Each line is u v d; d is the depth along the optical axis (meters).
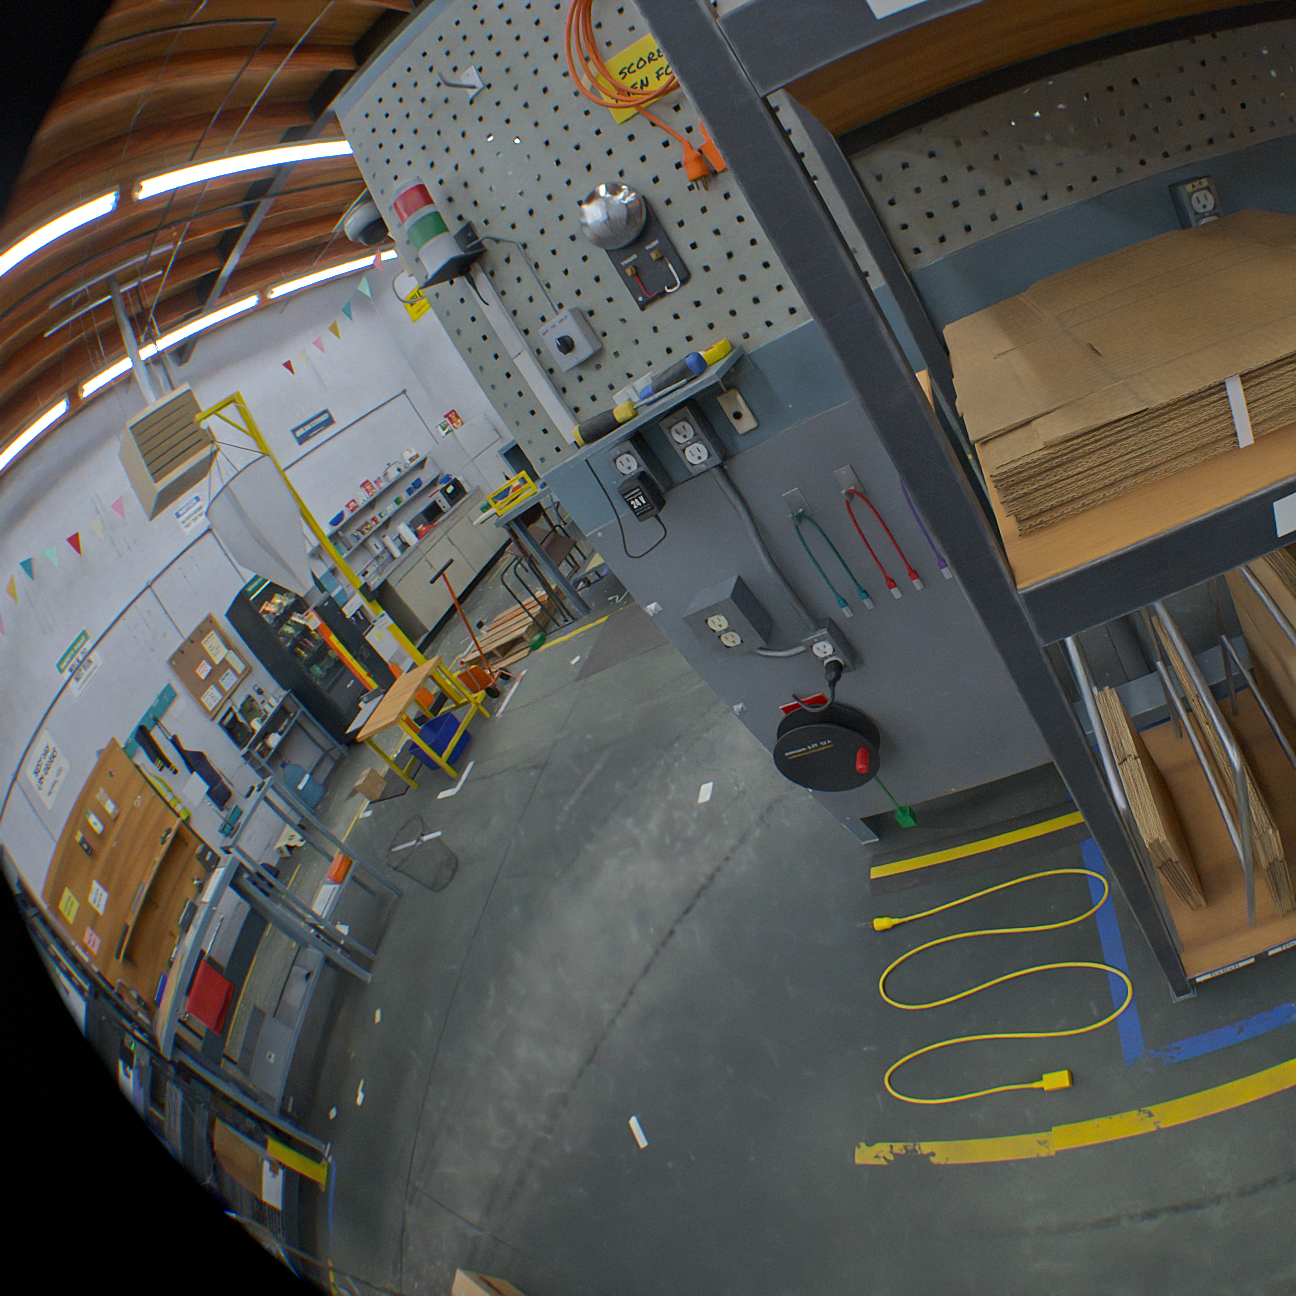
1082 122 0.708
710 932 1.442
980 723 1.255
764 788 1.840
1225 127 0.696
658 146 0.712
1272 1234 0.394
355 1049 1.267
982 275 0.824
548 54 0.616
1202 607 1.646
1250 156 0.715
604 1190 0.791
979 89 0.678
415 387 6.886
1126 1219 0.543
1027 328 0.626
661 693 2.577
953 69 0.559
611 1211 0.733
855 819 1.431
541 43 0.605
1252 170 0.726
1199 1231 0.466
